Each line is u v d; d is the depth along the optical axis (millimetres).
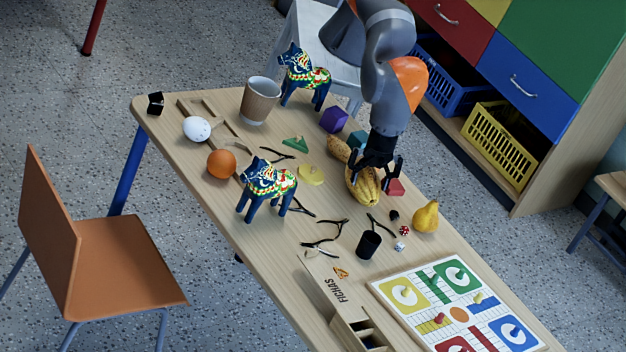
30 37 4352
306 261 2677
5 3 4471
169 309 3481
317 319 2603
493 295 2910
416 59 2859
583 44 4226
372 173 3004
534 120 4440
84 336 3266
